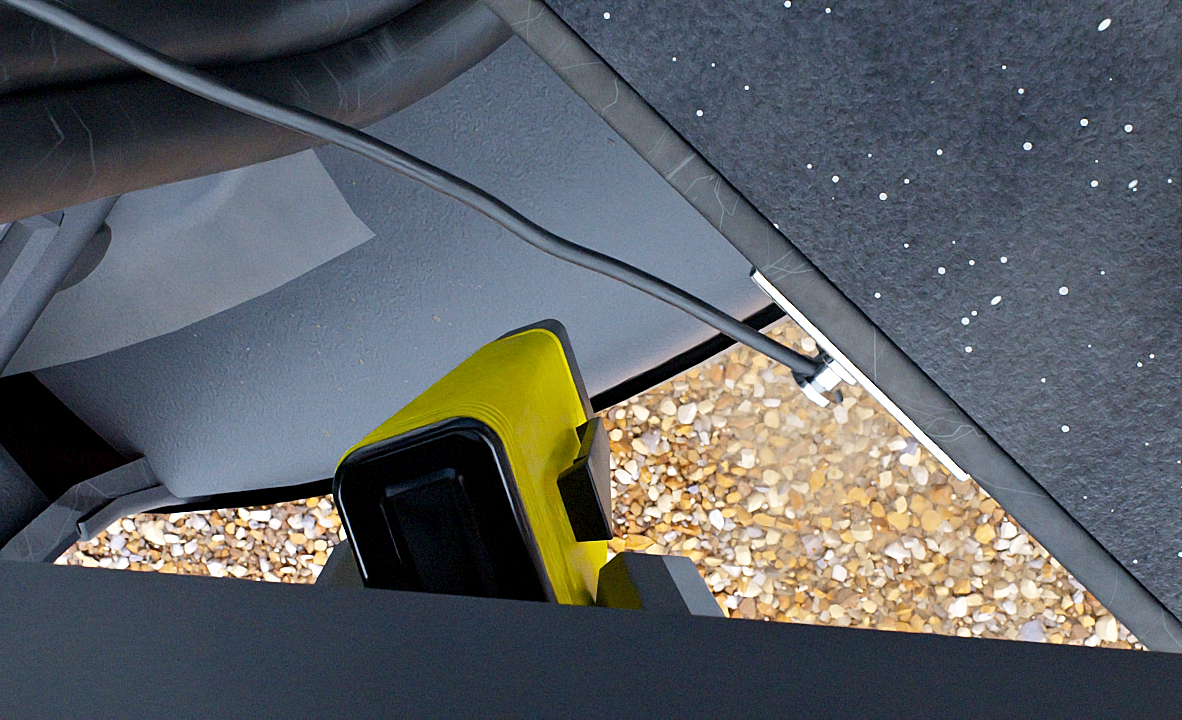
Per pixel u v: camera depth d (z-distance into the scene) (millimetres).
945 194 301
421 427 109
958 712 67
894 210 306
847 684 69
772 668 70
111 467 528
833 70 299
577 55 316
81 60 283
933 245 306
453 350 463
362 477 108
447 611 73
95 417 513
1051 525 320
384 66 354
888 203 306
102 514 491
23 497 474
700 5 303
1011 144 293
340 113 349
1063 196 293
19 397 642
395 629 70
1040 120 289
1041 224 297
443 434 108
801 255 317
